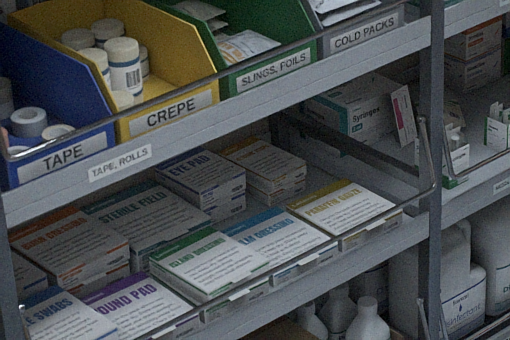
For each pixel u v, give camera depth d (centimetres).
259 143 278.0
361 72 233.3
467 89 304.0
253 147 276.7
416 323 284.7
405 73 308.2
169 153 212.6
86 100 210.9
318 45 231.1
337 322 275.3
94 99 209.0
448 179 269.3
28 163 200.3
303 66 228.9
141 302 237.7
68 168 201.2
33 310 229.1
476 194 265.8
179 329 233.2
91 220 253.1
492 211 289.4
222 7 244.7
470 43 299.0
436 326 272.4
